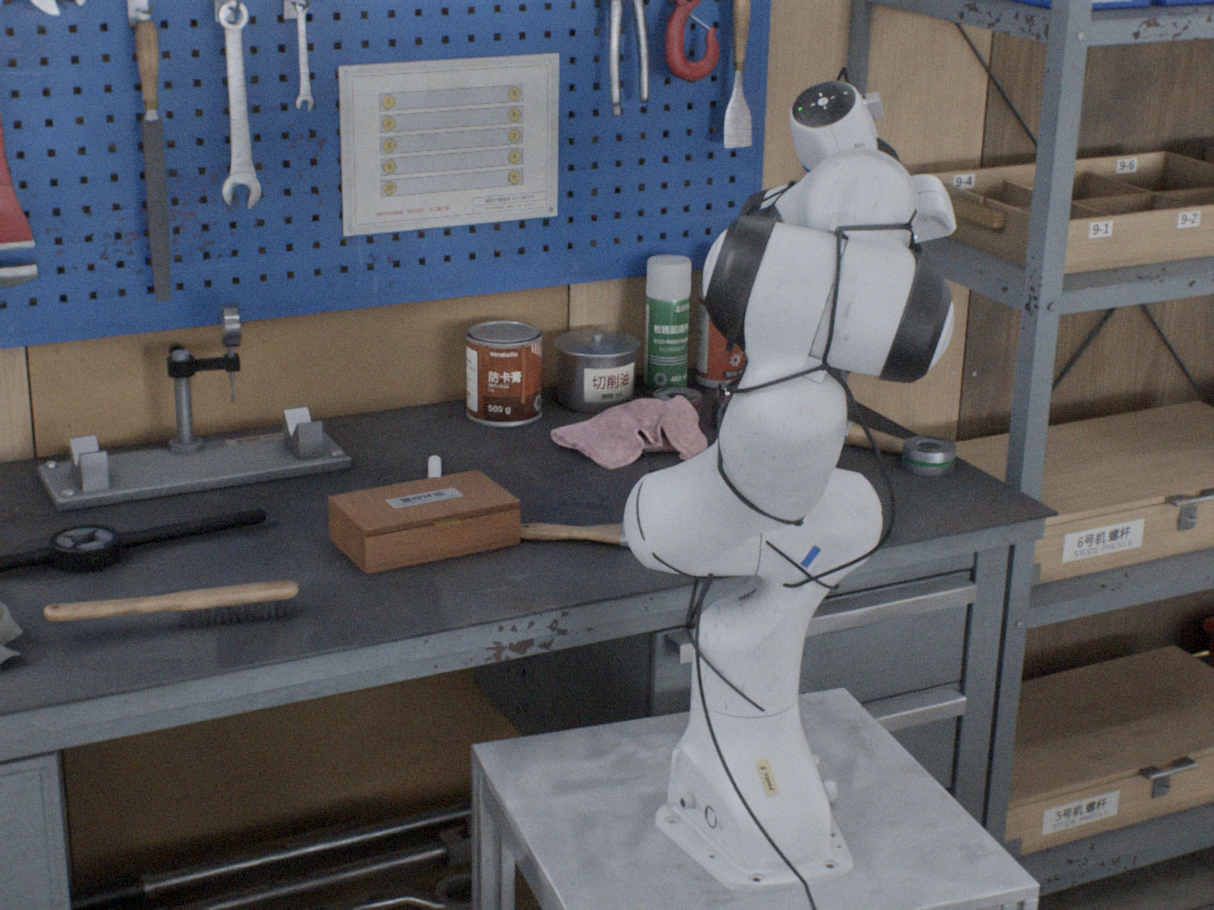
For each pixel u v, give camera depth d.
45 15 2.390
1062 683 3.372
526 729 2.729
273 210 2.600
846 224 1.697
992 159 3.126
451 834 2.842
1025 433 2.675
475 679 2.888
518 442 2.673
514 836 2.056
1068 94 2.517
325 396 2.745
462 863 2.836
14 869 2.040
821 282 1.644
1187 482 2.983
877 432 2.661
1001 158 3.134
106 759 2.778
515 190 2.744
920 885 1.939
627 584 2.240
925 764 2.577
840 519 1.903
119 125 2.473
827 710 2.280
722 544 1.865
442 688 2.990
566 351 2.766
